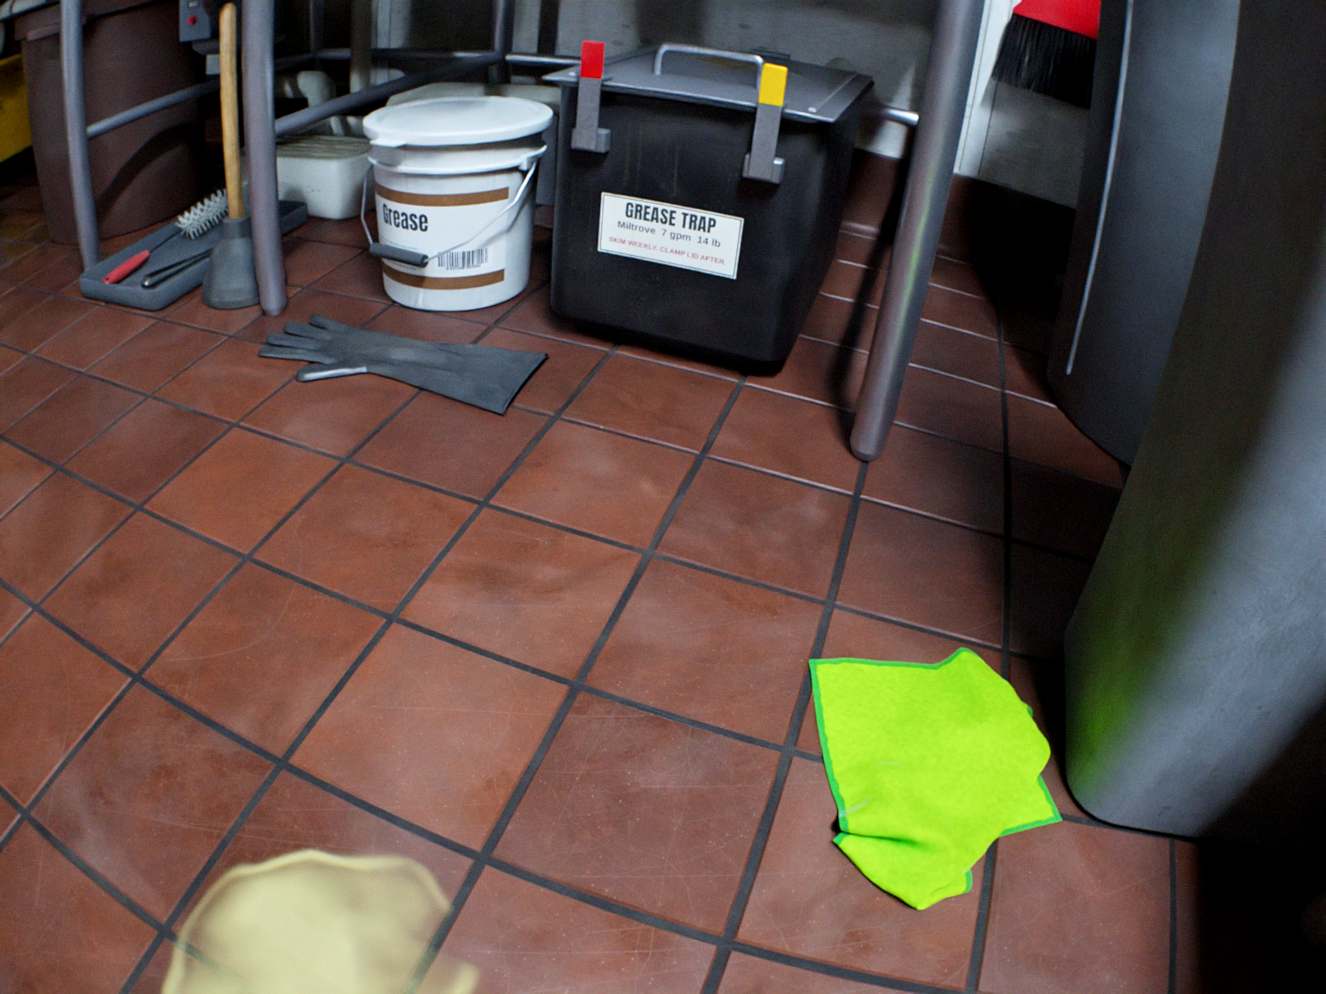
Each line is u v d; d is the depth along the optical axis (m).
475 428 0.852
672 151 0.843
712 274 0.911
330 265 1.162
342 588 0.652
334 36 1.555
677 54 1.042
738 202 0.854
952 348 1.121
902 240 0.728
